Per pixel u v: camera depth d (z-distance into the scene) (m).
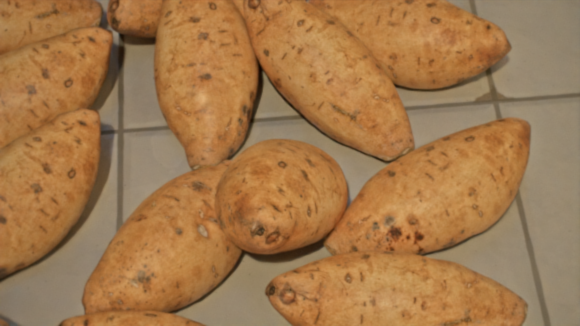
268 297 0.678
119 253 0.695
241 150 0.800
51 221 0.729
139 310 0.675
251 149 0.700
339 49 0.770
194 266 0.698
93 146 0.748
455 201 0.712
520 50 0.844
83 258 0.754
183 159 0.797
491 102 0.817
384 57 0.799
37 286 0.743
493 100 0.818
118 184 0.787
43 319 0.728
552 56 0.840
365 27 0.803
